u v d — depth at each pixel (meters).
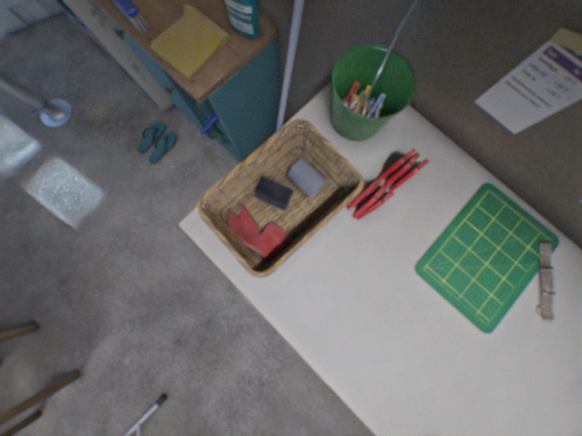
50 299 1.346
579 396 0.467
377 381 0.473
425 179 0.538
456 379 0.473
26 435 1.239
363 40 0.536
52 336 1.315
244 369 1.286
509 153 0.480
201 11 0.727
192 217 0.526
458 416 0.462
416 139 0.553
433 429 0.459
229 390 1.270
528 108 0.399
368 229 0.520
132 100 1.540
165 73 0.878
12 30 1.602
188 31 0.708
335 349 0.482
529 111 0.401
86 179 1.457
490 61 0.391
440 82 0.477
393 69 0.473
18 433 1.241
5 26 1.570
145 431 1.241
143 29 0.707
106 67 1.578
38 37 1.616
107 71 1.574
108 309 1.337
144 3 0.733
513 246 0.511
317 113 0.564
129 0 0.658
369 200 0.468
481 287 0.497
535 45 0.338
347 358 0.479
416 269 0.504
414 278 0.504
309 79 0.796
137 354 1.299
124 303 1.342
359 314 0.493
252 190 0.535
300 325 0.489
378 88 0.527
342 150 0.549
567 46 0.315
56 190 1.447
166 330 1.318
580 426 0.459
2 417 0.937
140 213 1.423
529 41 0.339
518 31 0.340
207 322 1.324
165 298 1.345
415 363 0.478
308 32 0.643
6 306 1.341
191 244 1.393
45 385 1.276
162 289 1.353
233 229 0.495
